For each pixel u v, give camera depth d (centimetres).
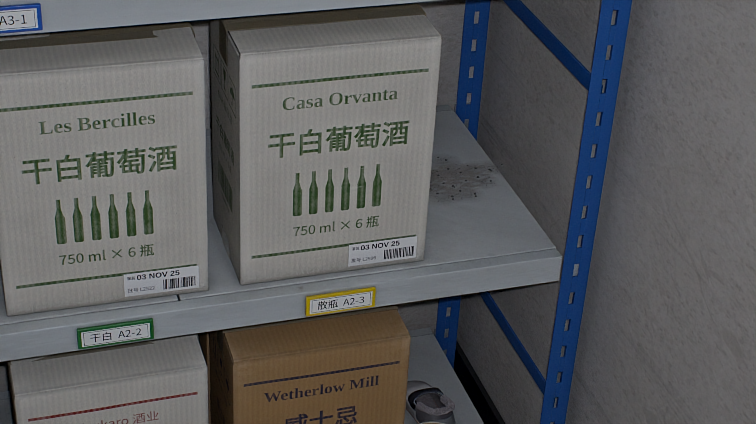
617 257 196.9
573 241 197.9
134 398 193.4
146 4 159.3
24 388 188.0
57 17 156.9
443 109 236.1
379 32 177.4
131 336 182.7
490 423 252.8
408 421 239.6
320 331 202.3
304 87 175.4
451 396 246.0
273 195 182.5
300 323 203.7
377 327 203.8
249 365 196.7
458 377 267.0
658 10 177.0
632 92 186.5
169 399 195.4
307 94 176.1
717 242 169.8
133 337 182.9
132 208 177.0
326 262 191.0
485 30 228.5
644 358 192.6
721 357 172.3
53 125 167.6
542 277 200.1
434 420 232.6
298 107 176.7
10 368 192.3
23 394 187.2
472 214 207.5
